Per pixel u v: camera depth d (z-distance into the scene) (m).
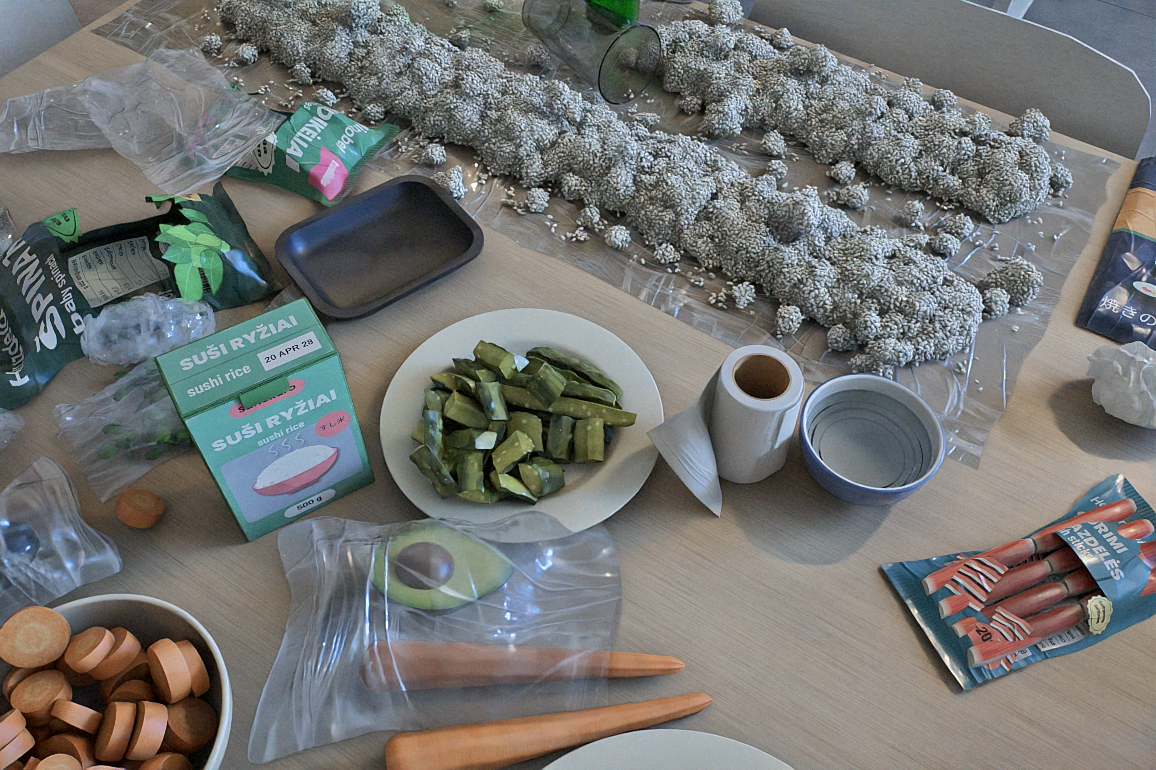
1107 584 0.679
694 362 0.815
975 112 1.016
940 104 1.014
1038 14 2.469
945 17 1.057
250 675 0.649
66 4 1.184
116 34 1.066
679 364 0.813
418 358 0.790
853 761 0.625
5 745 0.551
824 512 0.732
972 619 0.668
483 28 1.088
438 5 1.113
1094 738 0.637
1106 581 0.680
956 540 0.721
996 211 0.918
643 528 0.721
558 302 0.851
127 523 0.690
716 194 0.909
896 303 0.819
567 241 0.894
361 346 0.817
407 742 0.598
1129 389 0.757
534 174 0.924
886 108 0.951
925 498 0.742
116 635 0.606
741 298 0.843
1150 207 0.925
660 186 0.899
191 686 0.591
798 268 0.839
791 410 0.676
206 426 0.596
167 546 0.703
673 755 0.608
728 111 0.959
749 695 0.649
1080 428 0.784
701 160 0.935
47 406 0.773
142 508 0.693
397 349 0.816
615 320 0.840
